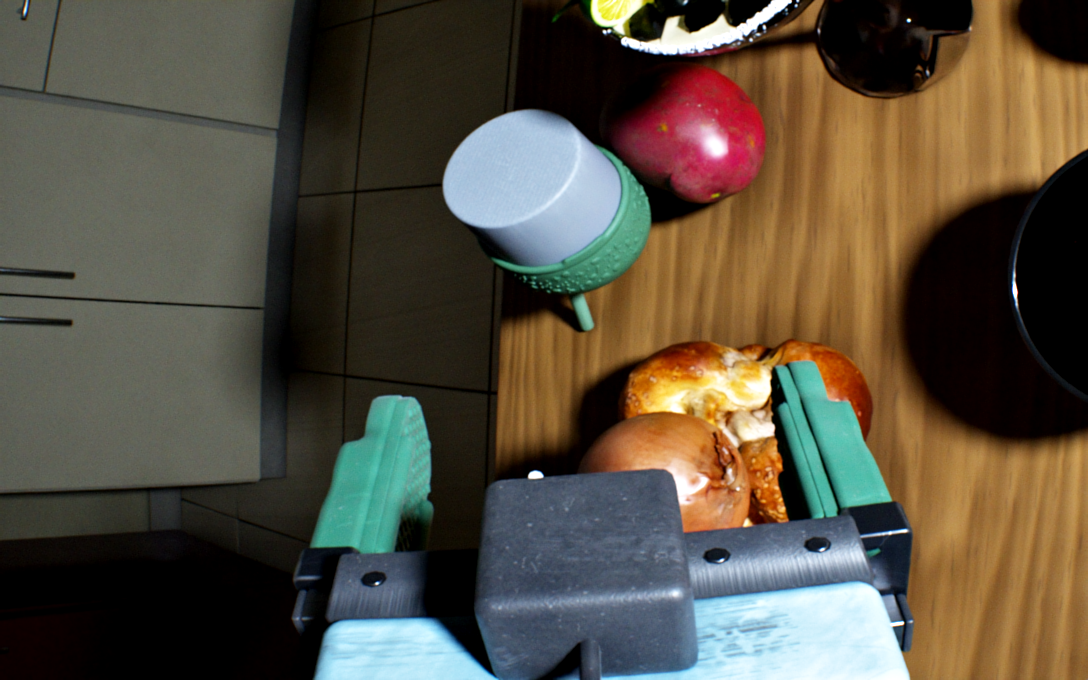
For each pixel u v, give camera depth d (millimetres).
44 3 1718
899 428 504
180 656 1776
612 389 608
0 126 1664
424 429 279
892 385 508
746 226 565
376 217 2072
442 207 1959
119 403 1856
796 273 545
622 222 516
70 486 1761
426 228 1980
